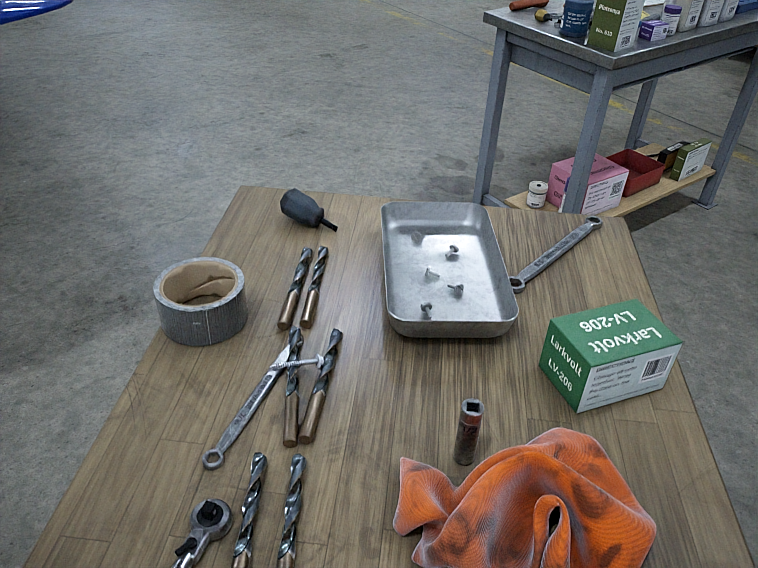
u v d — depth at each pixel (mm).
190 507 532
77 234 2760
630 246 867
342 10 5674
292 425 587
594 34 2100
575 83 2276
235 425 594
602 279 805
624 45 2089
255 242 842
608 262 835
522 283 778
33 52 4533
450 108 4009
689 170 2959
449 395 641
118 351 2208
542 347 702
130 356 2191
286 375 654
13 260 2597
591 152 2285
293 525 518
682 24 2265
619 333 624
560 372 639
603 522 493
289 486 541
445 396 640
